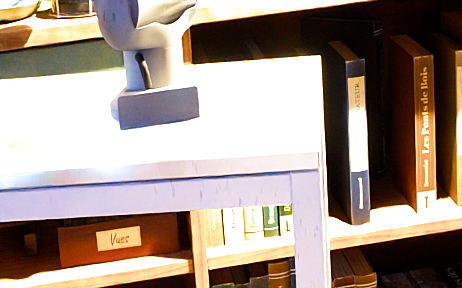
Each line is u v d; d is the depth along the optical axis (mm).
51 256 1626
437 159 1730
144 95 1038
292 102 1066
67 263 1578
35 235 1623
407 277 1831
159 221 1579
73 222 1592
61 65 1461
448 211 1633
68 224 1591
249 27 1847
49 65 1459
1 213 971
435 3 1886
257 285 1621
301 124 996
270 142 956
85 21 1440
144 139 1002
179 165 940
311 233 943
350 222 1627
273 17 1849
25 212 968
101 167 948
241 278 1644
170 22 1086
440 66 1668
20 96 1196
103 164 948
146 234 1581
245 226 1600
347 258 1712
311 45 1804
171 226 1583
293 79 1146
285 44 1863
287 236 1606
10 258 1635
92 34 1443
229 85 1150
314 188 933
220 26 1839
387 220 1624
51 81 1246
